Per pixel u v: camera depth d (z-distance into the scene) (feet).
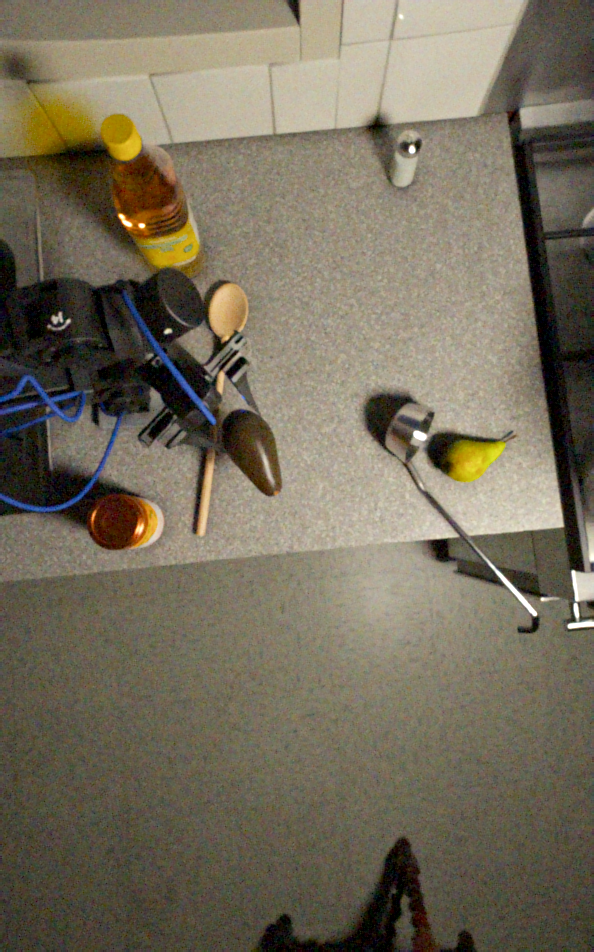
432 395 2.748
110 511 2.318
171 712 5.479
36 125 2.665
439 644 5.545
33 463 2.705
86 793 5.405
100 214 2.836
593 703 5.492
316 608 5.577
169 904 5.312
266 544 2.676
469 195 2.849
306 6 2.211
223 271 2.808
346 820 5.384
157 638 5.547
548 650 5.541
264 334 2.777
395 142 2.876
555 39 2.508
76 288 1.775
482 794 5.409
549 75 2.692
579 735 5.463
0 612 5.570
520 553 3.409
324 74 2.522
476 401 2.746
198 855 5.352
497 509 2.694
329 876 5.335
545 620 5.569
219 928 5.293
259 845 5.361
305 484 2.705
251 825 5.379
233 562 5.620
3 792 5.406
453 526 2.659
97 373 2.230
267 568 5.614
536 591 3.352
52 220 2.833
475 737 5.460
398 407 2.742
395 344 2.773
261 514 2.690
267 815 5.388
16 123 2.646
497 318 2.786
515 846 5.364
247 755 5.441
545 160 2.979
